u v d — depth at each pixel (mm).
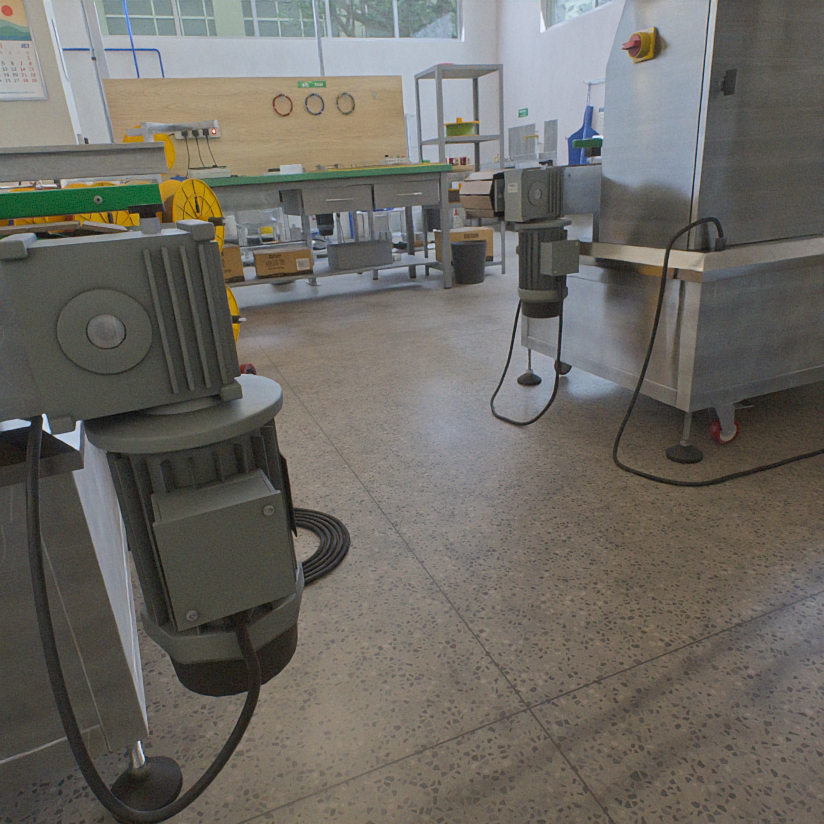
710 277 1425
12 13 3619
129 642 828
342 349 2909
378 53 8036
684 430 1596
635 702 895
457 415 2011
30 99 3769
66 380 430
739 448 1649
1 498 612
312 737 874
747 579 1137
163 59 7193
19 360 534
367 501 1510
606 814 743
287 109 4199
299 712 918
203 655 519
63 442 621
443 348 2807
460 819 749
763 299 1530
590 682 935
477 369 2471
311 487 1599
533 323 2148
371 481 1609
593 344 1859
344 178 3802
